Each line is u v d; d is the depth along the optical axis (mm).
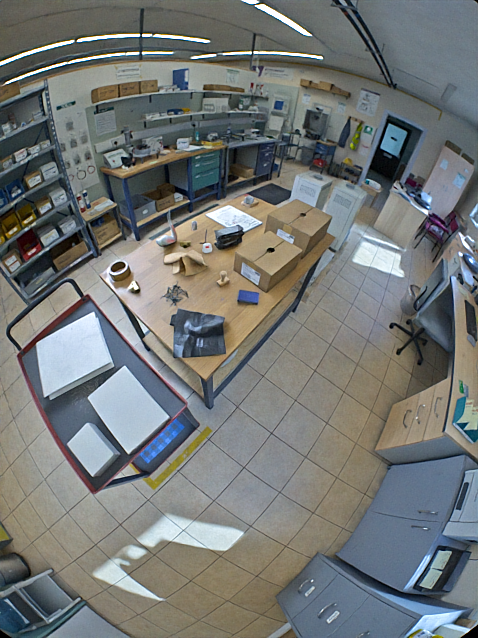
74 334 743
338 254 2309
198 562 787
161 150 2043
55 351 690
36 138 1048
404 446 972
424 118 2258
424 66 800
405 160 5038
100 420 616
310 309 1995
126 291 916
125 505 964
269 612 515
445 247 3160
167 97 1760
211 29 1435
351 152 4005
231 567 779
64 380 634
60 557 554
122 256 2214
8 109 606
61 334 735
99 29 743
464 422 659
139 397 639
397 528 613
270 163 3386
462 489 444
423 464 846
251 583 698
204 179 2558
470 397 771
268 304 936
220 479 1156
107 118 1474
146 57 2706
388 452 1131
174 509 1005
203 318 856
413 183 3377
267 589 662
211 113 2376
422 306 1424
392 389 1572
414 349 1825
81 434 532
